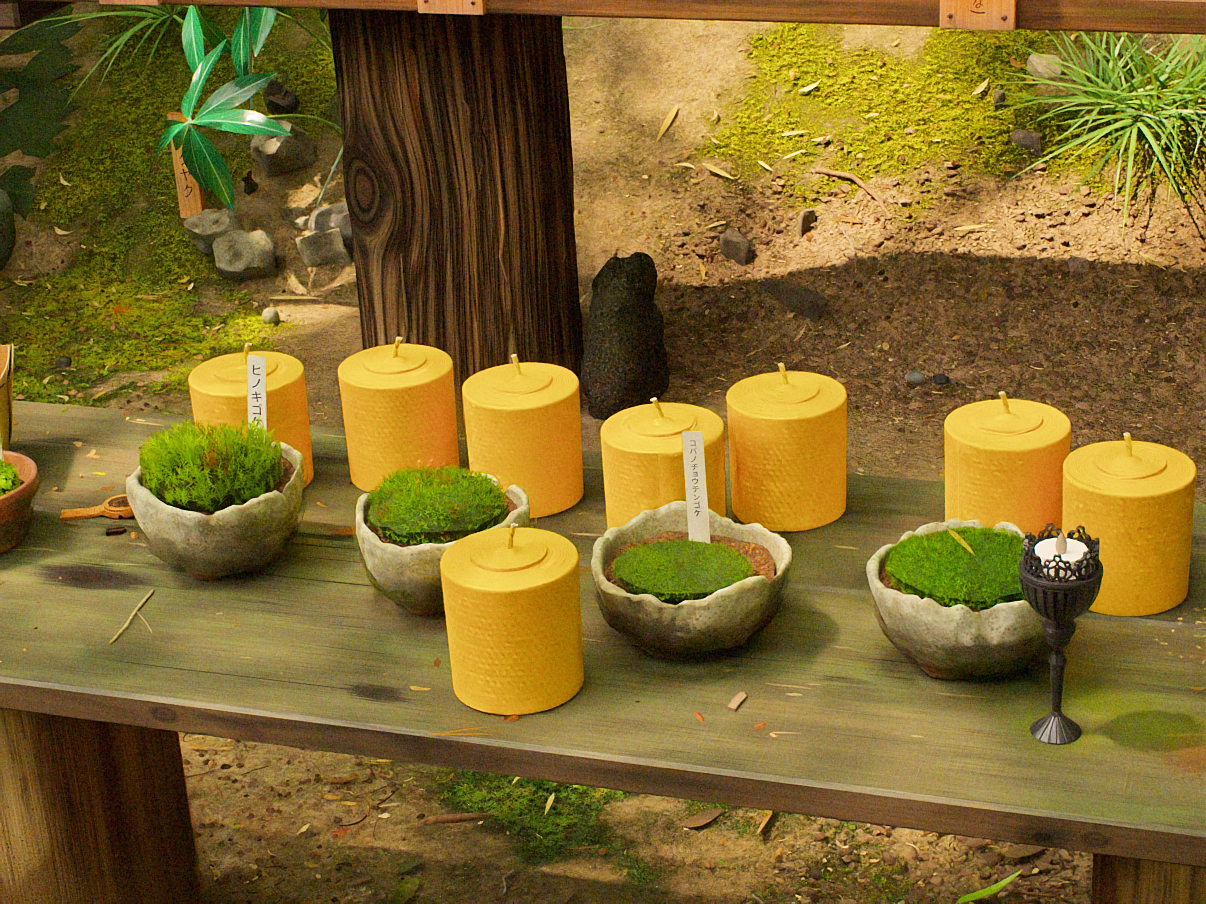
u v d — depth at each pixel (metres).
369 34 3.129
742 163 3.869
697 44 4.043
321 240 3.914
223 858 2.407
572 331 3.384
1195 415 3.286
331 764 2.560
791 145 3.848
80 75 4.327
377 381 1.964
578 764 1.611
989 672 1.634
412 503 1.760
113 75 4.309
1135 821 1.498
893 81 3.828
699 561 1.708
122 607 1.836
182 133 3.835
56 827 1.974
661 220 3.837
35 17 3.163
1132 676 1.661
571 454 1.941
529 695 1.649
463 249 3.226
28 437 2.152
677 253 3.794
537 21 3.164
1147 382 3.374
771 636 1.741
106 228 4.091
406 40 3.113
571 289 3.371
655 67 4.032
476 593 1.618
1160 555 1.722
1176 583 1.742
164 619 1.814
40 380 3.628
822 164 3.794
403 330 3.295
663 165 3.903
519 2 2.887
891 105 3.798
